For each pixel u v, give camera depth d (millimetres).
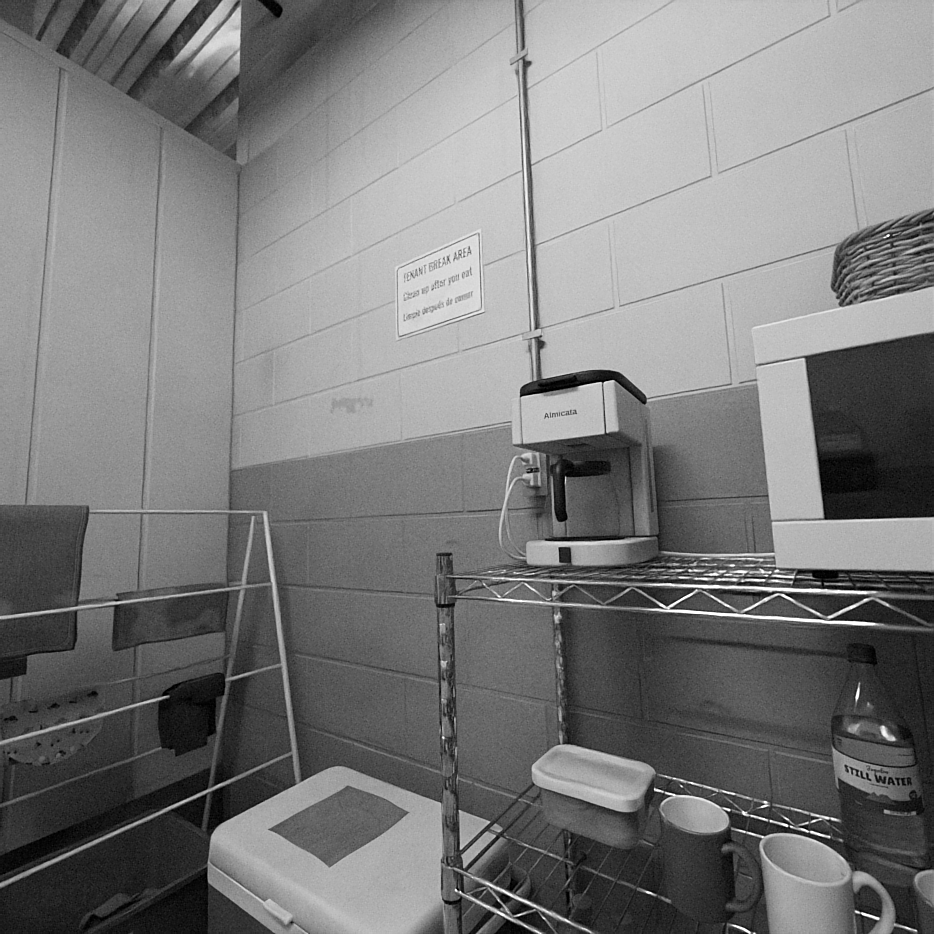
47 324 1413
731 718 835
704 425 898
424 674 1222
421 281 1336
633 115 1029
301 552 1543
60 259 1450
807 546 477
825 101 831
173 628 1359
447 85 1345
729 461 870
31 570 1067
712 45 946
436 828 957
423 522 1265
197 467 1717
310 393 1584
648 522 795
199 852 1239
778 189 860
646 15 1029
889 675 724
